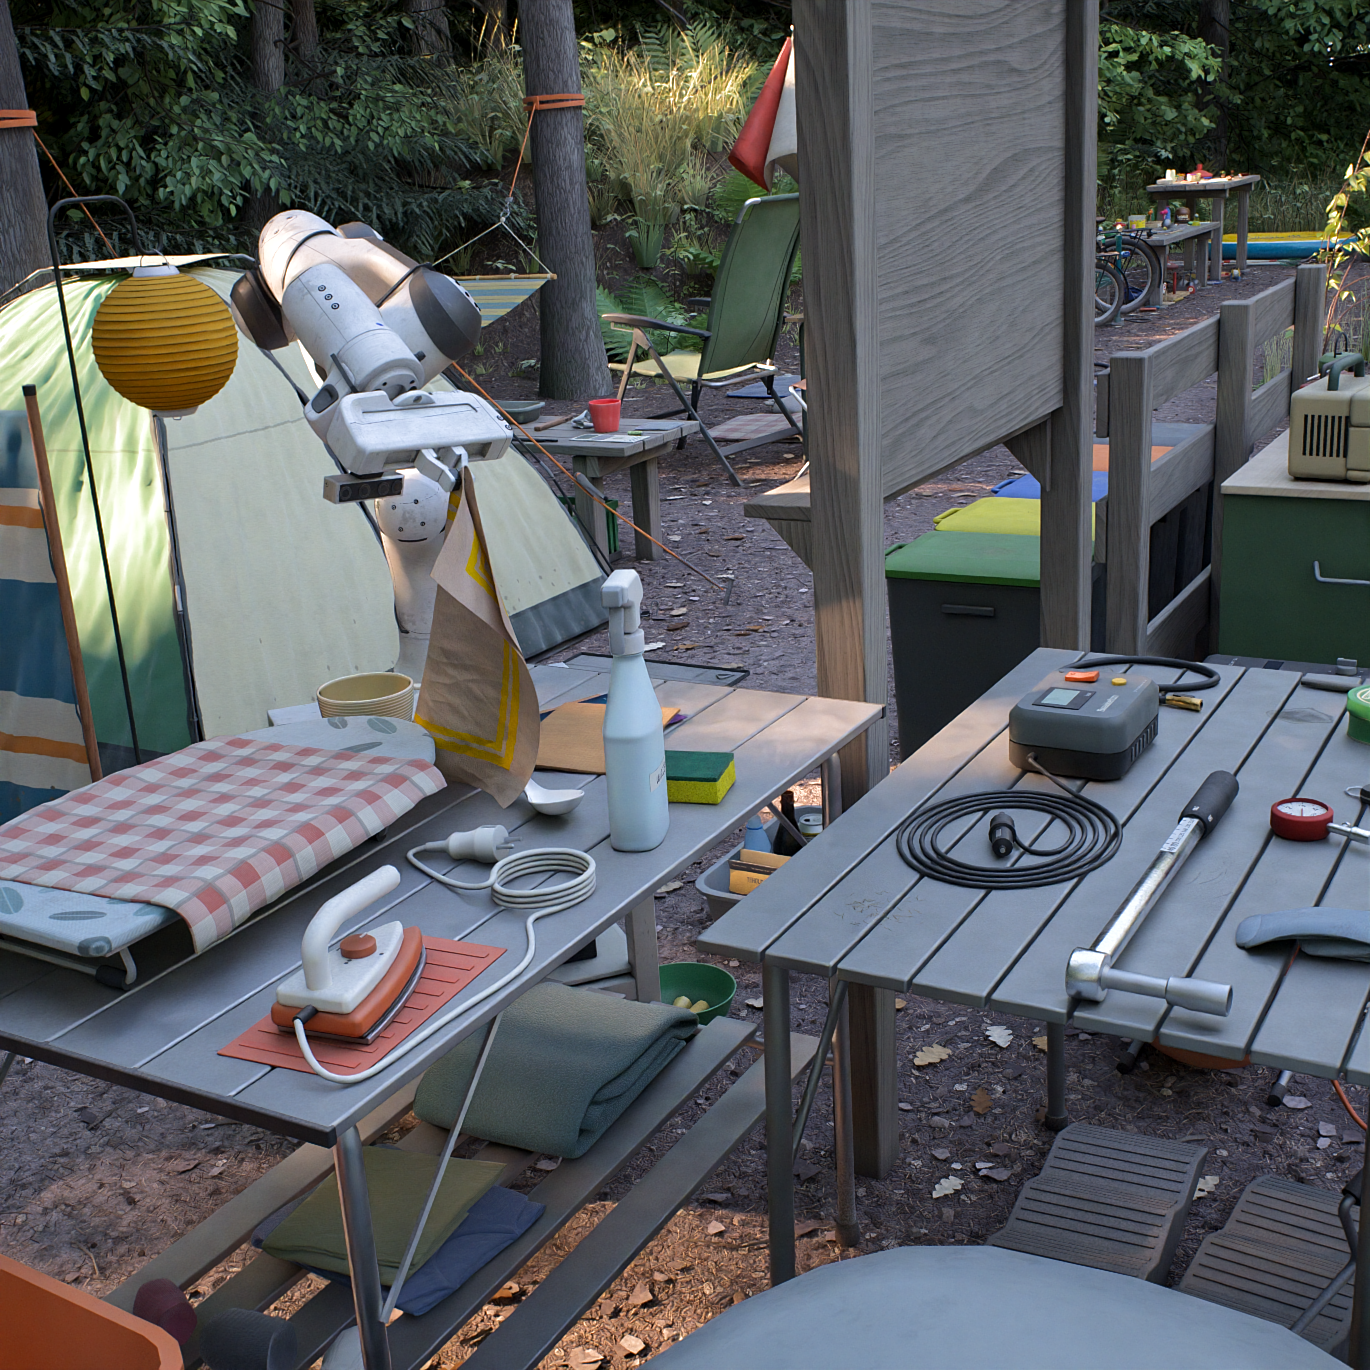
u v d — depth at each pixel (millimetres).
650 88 11046
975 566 3183
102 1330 1282
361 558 4371
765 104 8075
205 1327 1648
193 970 1500
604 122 11134
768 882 1650
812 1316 1143
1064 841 1701
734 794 1817
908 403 2260
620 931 2692
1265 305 3924
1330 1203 2209
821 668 2184
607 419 5596
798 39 1955
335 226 11578
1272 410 4109
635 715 1651
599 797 1832
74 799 1682
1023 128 2527
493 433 1817
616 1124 2037
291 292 1841
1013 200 2522
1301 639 3233
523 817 1791
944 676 3281
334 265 2027
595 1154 1980
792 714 2051
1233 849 1659
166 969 1505
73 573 4087
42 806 1663
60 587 3207
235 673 3919
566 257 9340
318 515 4297
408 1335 1699
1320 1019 1347
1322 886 1574
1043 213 2641
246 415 4241
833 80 1949
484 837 1665
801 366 7169
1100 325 11014
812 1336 1122
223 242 8993
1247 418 3606
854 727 1997
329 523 4313
